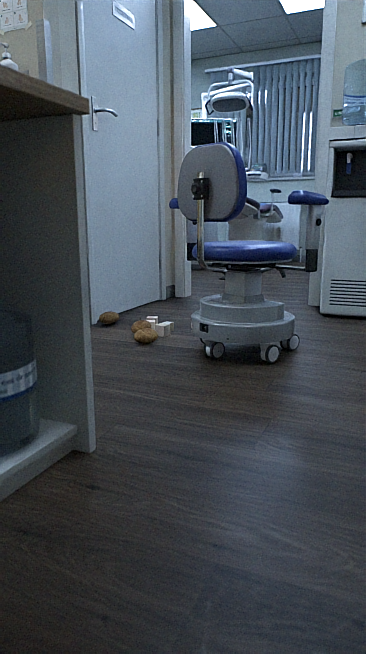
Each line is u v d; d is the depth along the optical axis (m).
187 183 1.711
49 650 0.582
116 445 1.111
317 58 5.330
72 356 1.039
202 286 3.766
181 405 1.349
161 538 0.785
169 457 1.053
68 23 2.067
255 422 1.233
